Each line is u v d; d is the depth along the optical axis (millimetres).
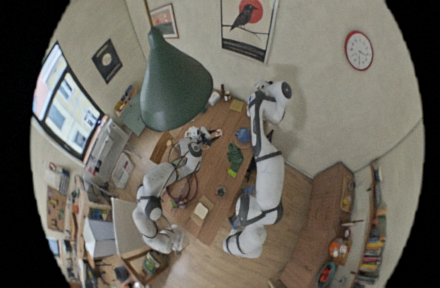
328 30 376
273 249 1360
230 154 1158
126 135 1892
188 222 912
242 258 1332
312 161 1454
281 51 737
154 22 947
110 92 1275
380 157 476
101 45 686
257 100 446
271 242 1410
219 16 718
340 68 490
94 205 927
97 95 1013
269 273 1194
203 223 915
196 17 802
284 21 538
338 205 830
